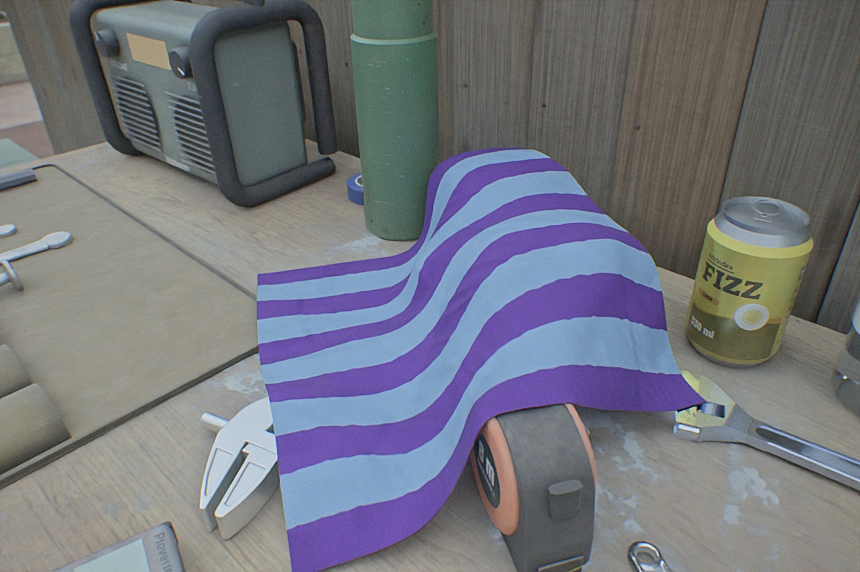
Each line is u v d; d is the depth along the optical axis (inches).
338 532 13.77
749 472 15.39
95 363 19.37
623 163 24.30
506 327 15.36
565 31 23.89
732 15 19.84
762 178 20.93
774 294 16.95
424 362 17.72
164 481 15.59
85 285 23.24
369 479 14.55
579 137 25.35
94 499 15.18
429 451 15.17
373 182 24.78
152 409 17.76
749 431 15.93
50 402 16.82
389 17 21.45
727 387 17.98
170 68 27.80
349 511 14.03
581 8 23.13
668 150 22.94
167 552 12.85
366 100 23.14
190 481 15.57
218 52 25.68
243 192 27.92
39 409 16.63
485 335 15.71
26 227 27.40
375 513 14.00
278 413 16.18
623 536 13.98
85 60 31.20
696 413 16.34
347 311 21.49
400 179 24.32
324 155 34.28
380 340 19.24
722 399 16.76
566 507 12.00
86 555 13.90
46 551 14.02
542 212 19.15
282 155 29.75
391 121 23.15
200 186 31.07
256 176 29.04
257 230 26.92
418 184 24.63
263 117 28.28
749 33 19.75
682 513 14.45
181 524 14.52
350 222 27.36
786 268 16.55
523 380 13.70
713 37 20.45
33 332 20.82
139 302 22.19
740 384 18.07
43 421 16.50
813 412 17.07
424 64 22.52
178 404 17.91
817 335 19.91
